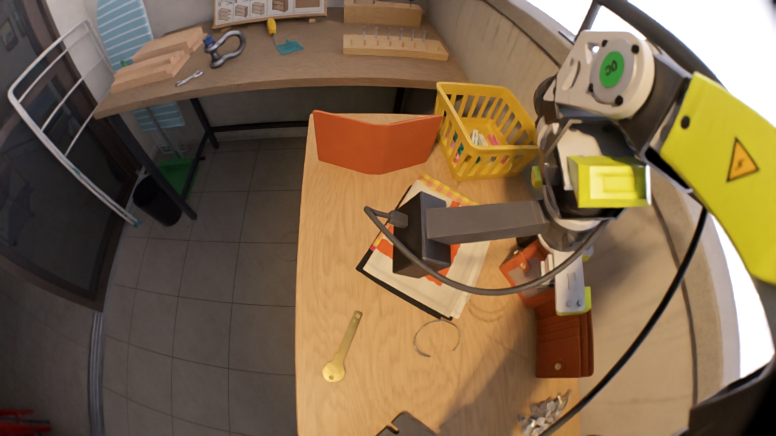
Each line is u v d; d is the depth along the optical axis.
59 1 0.391
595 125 0.122
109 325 0.842
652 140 0.061
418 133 0.375
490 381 0.259
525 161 0.417
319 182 0.419
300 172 1.424
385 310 0.315
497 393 0.248
